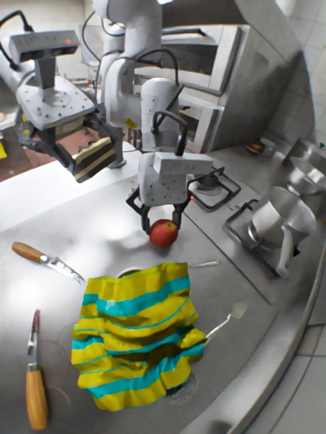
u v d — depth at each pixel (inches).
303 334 6.95
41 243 12.64
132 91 35.29
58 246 12.70
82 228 14.17
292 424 2.77
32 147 6.63
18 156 45.37
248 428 3.93
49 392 6.09
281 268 7.15
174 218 13.70
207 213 16.64
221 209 17.29
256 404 4.66
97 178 23.17
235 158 27.24
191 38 16.78
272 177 24.89
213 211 16.94
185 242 14.33
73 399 6.14
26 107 5.99
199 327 9.82
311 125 26.04
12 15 2.87
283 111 29.95
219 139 27.16
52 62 5.39
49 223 14.09
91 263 12.15
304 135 28.58
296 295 10.17
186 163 7.87
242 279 12.37
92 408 5.98
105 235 13.96
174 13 18.34
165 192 11.24
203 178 19.08
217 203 16.90
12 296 9.38
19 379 6.09
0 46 3.98
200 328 9.78
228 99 20.12
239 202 18.51
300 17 13.75
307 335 6.59
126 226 14.83
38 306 9.40
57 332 8.58
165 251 13.56
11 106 8.28
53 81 6.41
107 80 9.40
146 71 27.92
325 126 23.44
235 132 28.73
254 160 28.29
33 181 21.74
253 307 10.82
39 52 4.22
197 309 10.65
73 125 8.16
